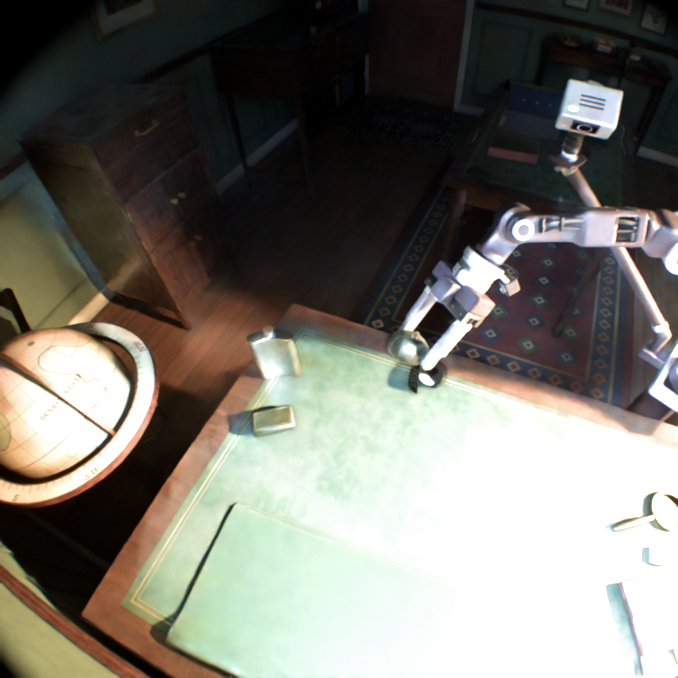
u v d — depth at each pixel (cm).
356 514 77.4
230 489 80.1
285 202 285.1
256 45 209.7
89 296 219.5
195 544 74.0
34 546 108.5
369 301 230.0
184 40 211.2
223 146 277.8
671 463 82.4
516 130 191.6
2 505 137.0
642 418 88.8
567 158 72.9
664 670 60.6
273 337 83.6
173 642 63.4
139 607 67.4
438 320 221.9
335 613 67.3
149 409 92.9
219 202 201.9
